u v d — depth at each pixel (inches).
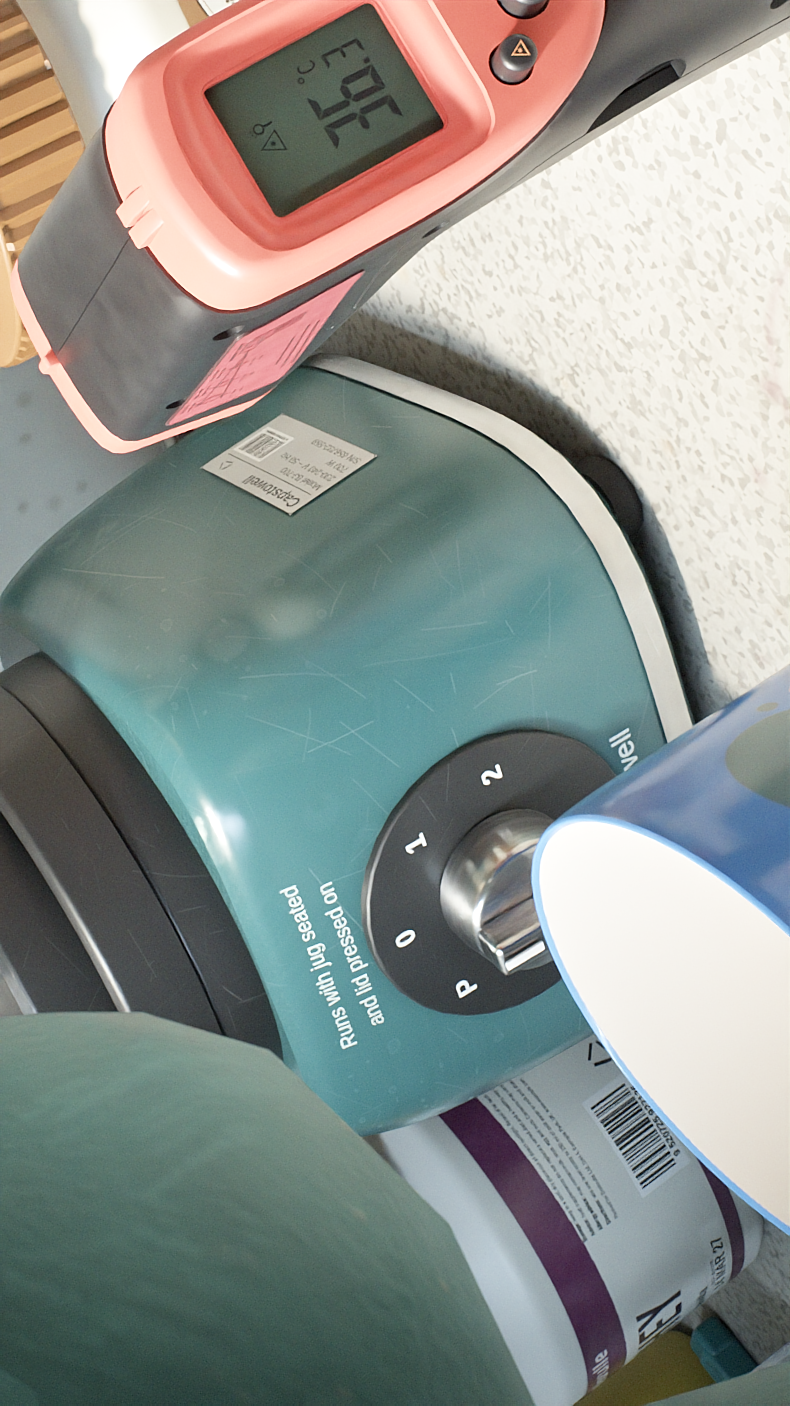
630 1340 24.69
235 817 18.56
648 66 10.70
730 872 11.71
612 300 18.56
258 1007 19.44
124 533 21.40
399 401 21.45
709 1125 14.21
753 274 16.54
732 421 17.81
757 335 16.89
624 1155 24.46
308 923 18.94
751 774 12.34
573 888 14.10
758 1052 14.42
